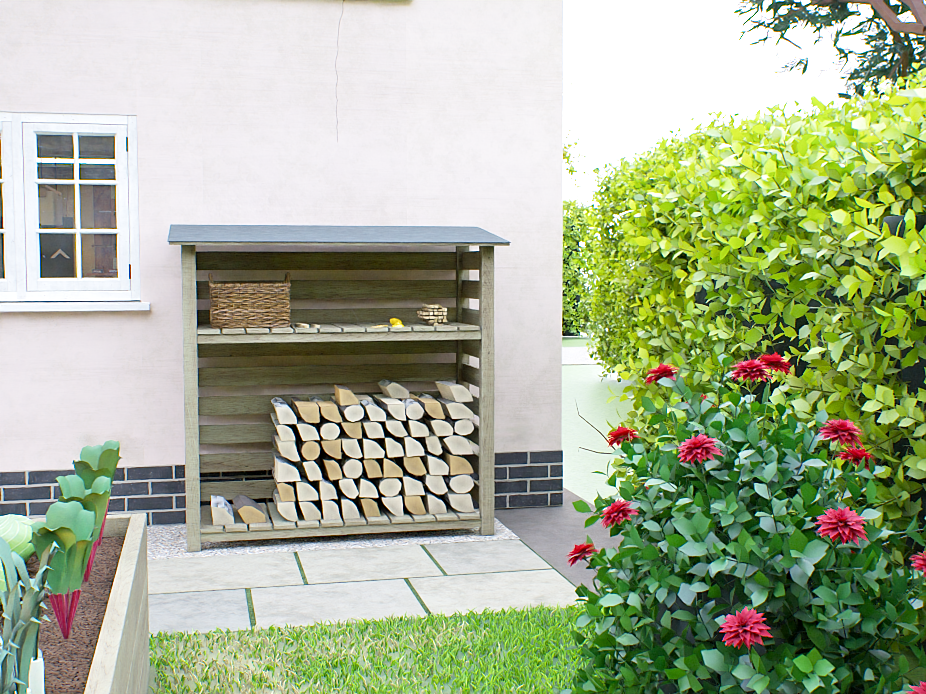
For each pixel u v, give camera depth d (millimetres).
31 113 5374
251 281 5580
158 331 5564
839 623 2346
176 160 5530
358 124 5715
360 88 5705
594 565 3137
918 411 3154
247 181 5612
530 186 5936
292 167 5656
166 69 5491
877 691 2284
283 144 5639
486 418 5344
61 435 5495
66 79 5393
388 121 5748
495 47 5846
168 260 5553
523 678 3471
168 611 4205
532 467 6035
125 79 5452
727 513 2490
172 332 5580
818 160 3950
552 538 5373
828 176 3425
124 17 5433
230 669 3599
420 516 5341
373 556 5004
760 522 2472
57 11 5364
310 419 5232
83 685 2248
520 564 4866
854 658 2361
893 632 2376
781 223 3993
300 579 4634
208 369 5562
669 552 2655
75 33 5388
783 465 2625
